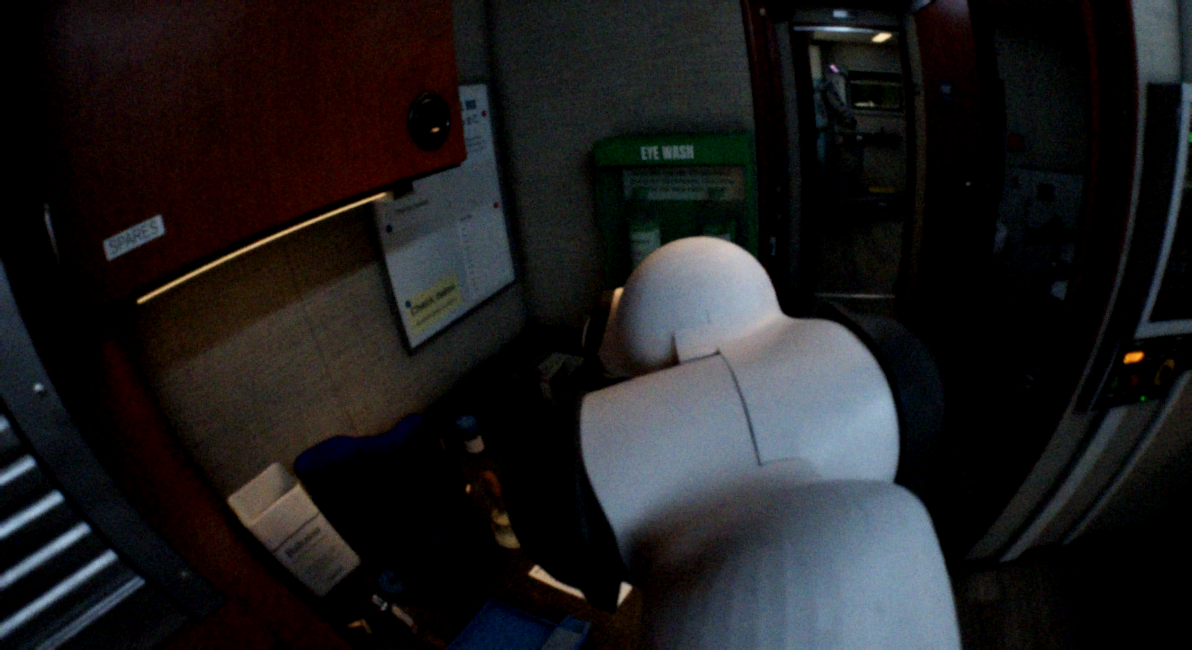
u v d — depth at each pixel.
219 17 0.199
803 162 2.797
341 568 0.414
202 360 0.388
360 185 0.372
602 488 0.136
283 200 0.293
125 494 0.070
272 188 0.281
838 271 3.416
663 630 0.068
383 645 0.298
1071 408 0.431
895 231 4.073
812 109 2.696
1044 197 1.569
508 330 1.105
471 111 0.940
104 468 0.063
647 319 0.230
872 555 0.057
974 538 0.626
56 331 0.066
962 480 1.057
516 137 1.032
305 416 0.560
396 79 0.399
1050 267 1.044
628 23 0.836
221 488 0.354
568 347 1.130
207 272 0.416
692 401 0.158
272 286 0.532
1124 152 0.296
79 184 0.102
